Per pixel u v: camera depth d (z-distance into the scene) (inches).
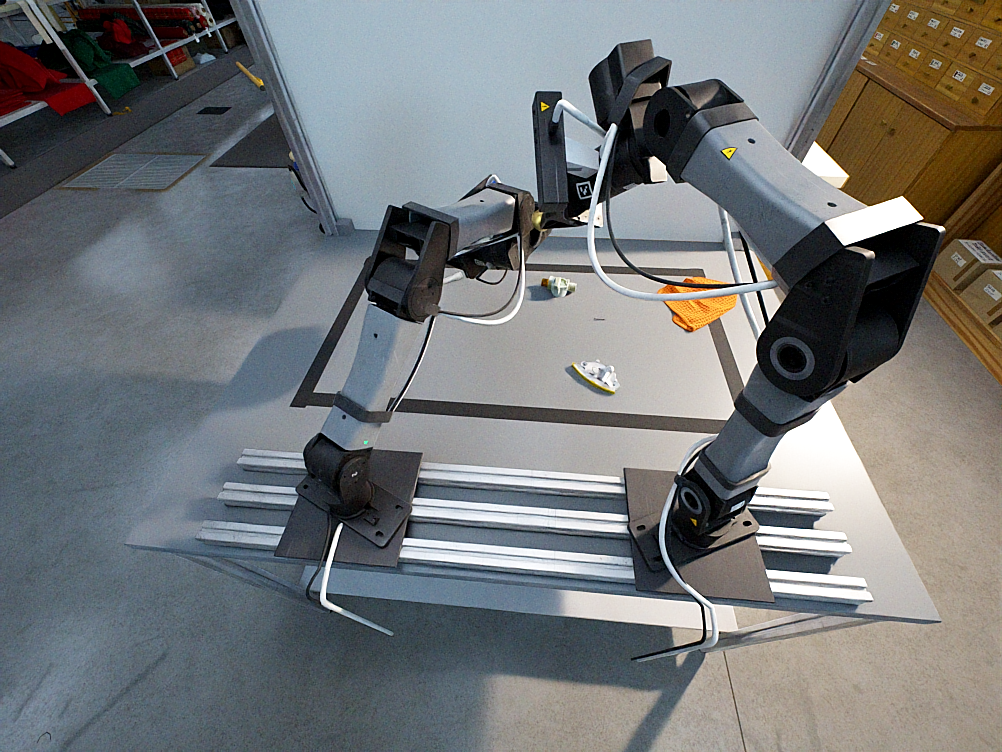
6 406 72.21
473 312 38.30
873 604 22.57
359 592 44.34
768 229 12.33
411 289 18.86
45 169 132.61
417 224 20.15
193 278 94.89
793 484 27.06
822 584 22.36
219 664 47.80
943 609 50.16
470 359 34.56
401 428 30.32
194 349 80.35
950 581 52.11
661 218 43.32
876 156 88.75
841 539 23.67
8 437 68.11
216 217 112.14
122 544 56.72
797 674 46.33
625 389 32.28
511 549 23.59
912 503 58.58
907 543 55.12
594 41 32.13
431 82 35.33
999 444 64.33
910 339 78.95
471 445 29.31
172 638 49.53
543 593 43.99
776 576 22.46
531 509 25.06
